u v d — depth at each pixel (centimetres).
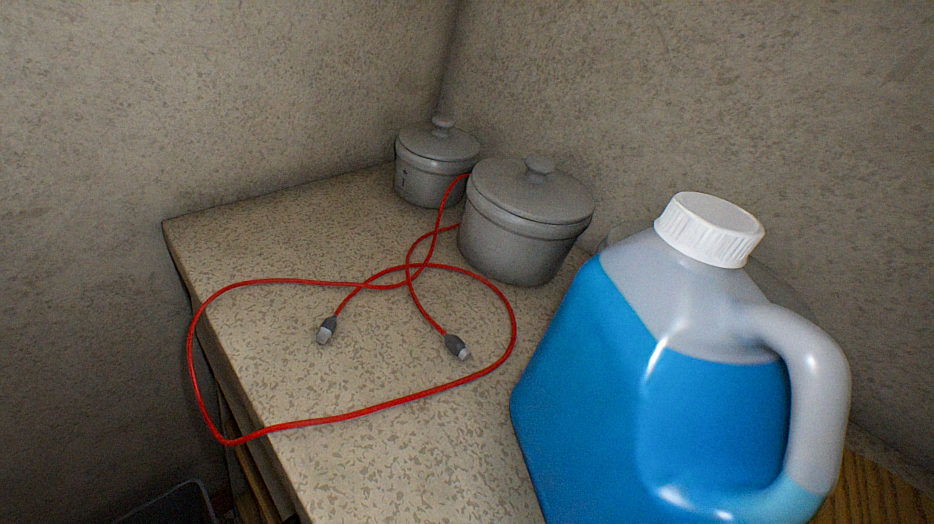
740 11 36.7
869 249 33.5
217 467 88.3
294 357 36.8
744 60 37.3
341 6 50.6
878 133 31.6
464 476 29.9
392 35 57.3
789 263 38.0
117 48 39.2
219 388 69.2
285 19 47.3
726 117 39.4
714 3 38.0
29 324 47.9
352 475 29.3
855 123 32.5
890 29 29.9
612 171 49.4
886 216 32.3
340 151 62.6
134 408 64.8
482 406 34.7
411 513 27.6
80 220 45.3
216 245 48.1
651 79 43.8
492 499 28.8
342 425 32.2
